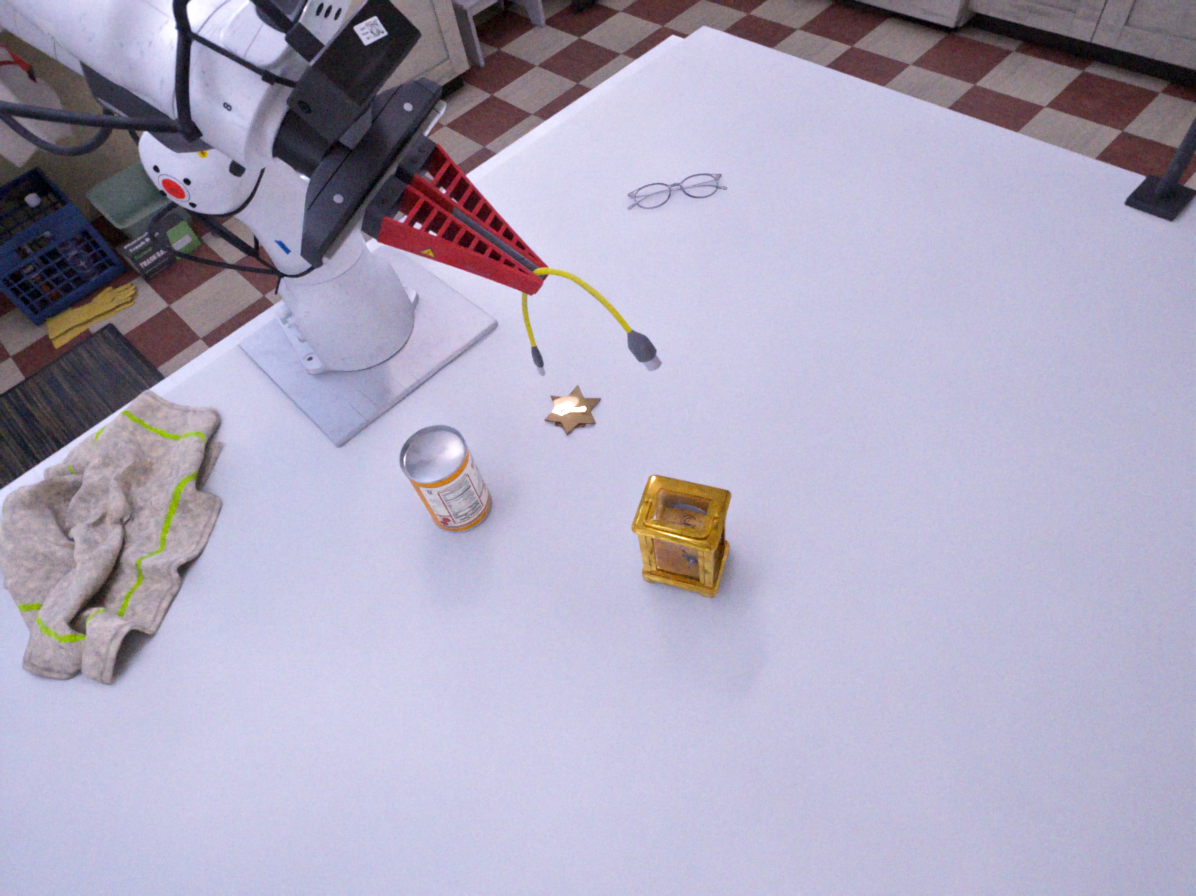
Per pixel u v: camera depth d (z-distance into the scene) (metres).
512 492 0.897
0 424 2.263
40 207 2.571
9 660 0.870
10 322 2.545
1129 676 0.686
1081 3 2.322
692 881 0.647
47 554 0.910
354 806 0.723
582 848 0.673
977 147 1.116
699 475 0.872
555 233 1.149
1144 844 0.614
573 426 0.934
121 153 2.765
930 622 0.739
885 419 0.877
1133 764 0.647
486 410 0.974
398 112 0.496
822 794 0.669
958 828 0.639
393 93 0.498
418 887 0.675
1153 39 2.248
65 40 0.446
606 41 2.990
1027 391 0.869
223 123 0.454
